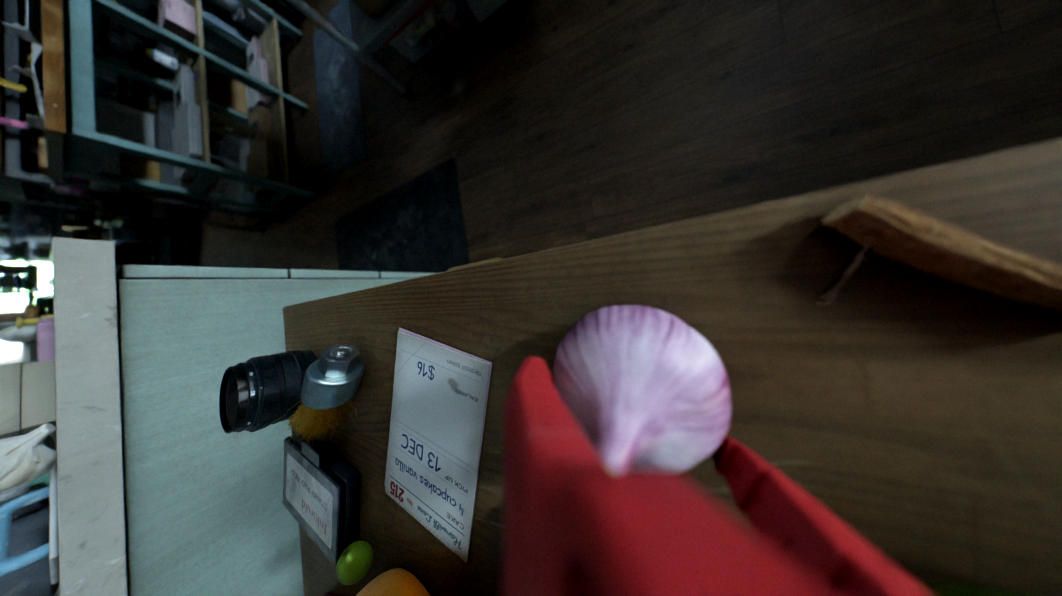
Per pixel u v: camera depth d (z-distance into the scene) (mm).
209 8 1764
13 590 323
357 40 1028
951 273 63
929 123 523
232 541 317
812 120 604
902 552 72
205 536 299
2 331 507
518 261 132
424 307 167
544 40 933
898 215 64
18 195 1296
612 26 819
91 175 1267
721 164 688
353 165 1547
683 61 727
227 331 338
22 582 328
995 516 65
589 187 860
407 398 173
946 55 512
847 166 578
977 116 496
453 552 157
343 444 217
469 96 1106
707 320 94
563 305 121
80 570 231
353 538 202
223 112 1750
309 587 251
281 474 366
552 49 918
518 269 132
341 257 1617
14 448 233
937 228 61
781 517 52
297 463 221
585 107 863
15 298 2686
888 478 74
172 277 306
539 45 943
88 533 236
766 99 643
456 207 1144
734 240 90
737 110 671
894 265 73
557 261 122
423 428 166
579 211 877
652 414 63
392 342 184
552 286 123
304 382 170
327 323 228
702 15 704
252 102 1812
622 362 70
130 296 277
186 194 1545
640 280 104
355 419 208
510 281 135
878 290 74
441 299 159
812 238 80
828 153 592
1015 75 476
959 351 67
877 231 67
